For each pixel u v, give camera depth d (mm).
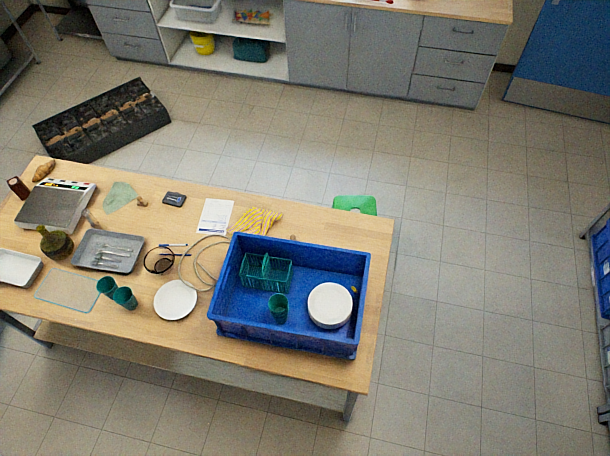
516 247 3165
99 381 2727
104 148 3639
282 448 2513
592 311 2904
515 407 2604
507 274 3055
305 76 3910
